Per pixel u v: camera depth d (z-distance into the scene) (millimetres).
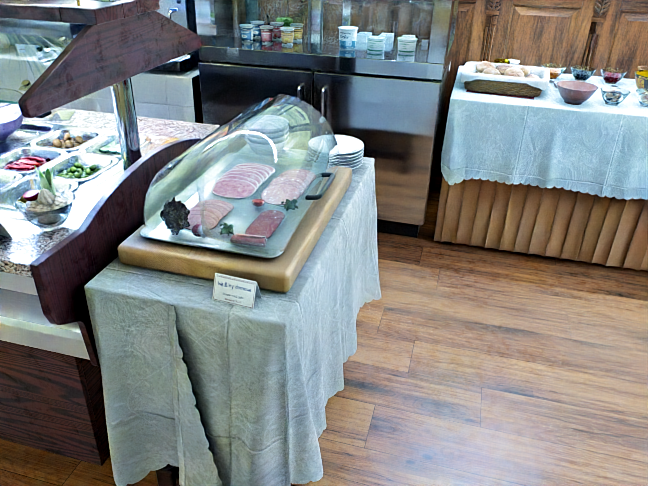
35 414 1568
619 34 2873
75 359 1408
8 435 1656
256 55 2681
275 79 2689
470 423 1880
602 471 1725
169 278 1199
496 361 2149
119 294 1151
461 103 2517
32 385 1507
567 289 2584
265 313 1099
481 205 2762
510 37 3014
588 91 2391
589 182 2516
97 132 1747
